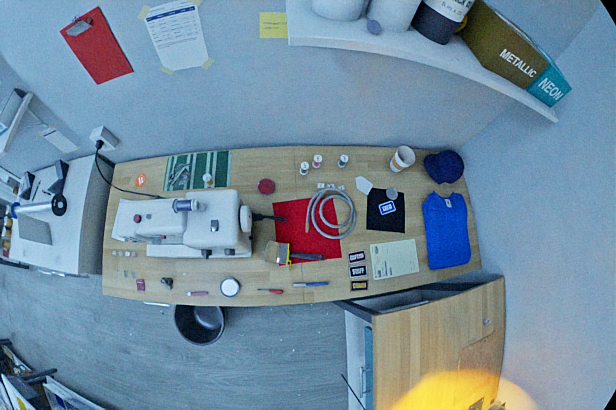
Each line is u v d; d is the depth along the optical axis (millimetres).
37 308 1108
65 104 442
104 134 637
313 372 1329
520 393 396
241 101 682
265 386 1273
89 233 710
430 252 850
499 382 555
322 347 1389
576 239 339
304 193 894
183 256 709
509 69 292
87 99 475
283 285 791
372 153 971
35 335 988
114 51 361
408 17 272
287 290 787
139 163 882
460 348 607
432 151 1010
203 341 1157
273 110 745
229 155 917
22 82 237
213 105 679
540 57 215
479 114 720
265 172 908
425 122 820
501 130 701
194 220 559
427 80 590
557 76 232
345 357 1373
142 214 538
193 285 763
